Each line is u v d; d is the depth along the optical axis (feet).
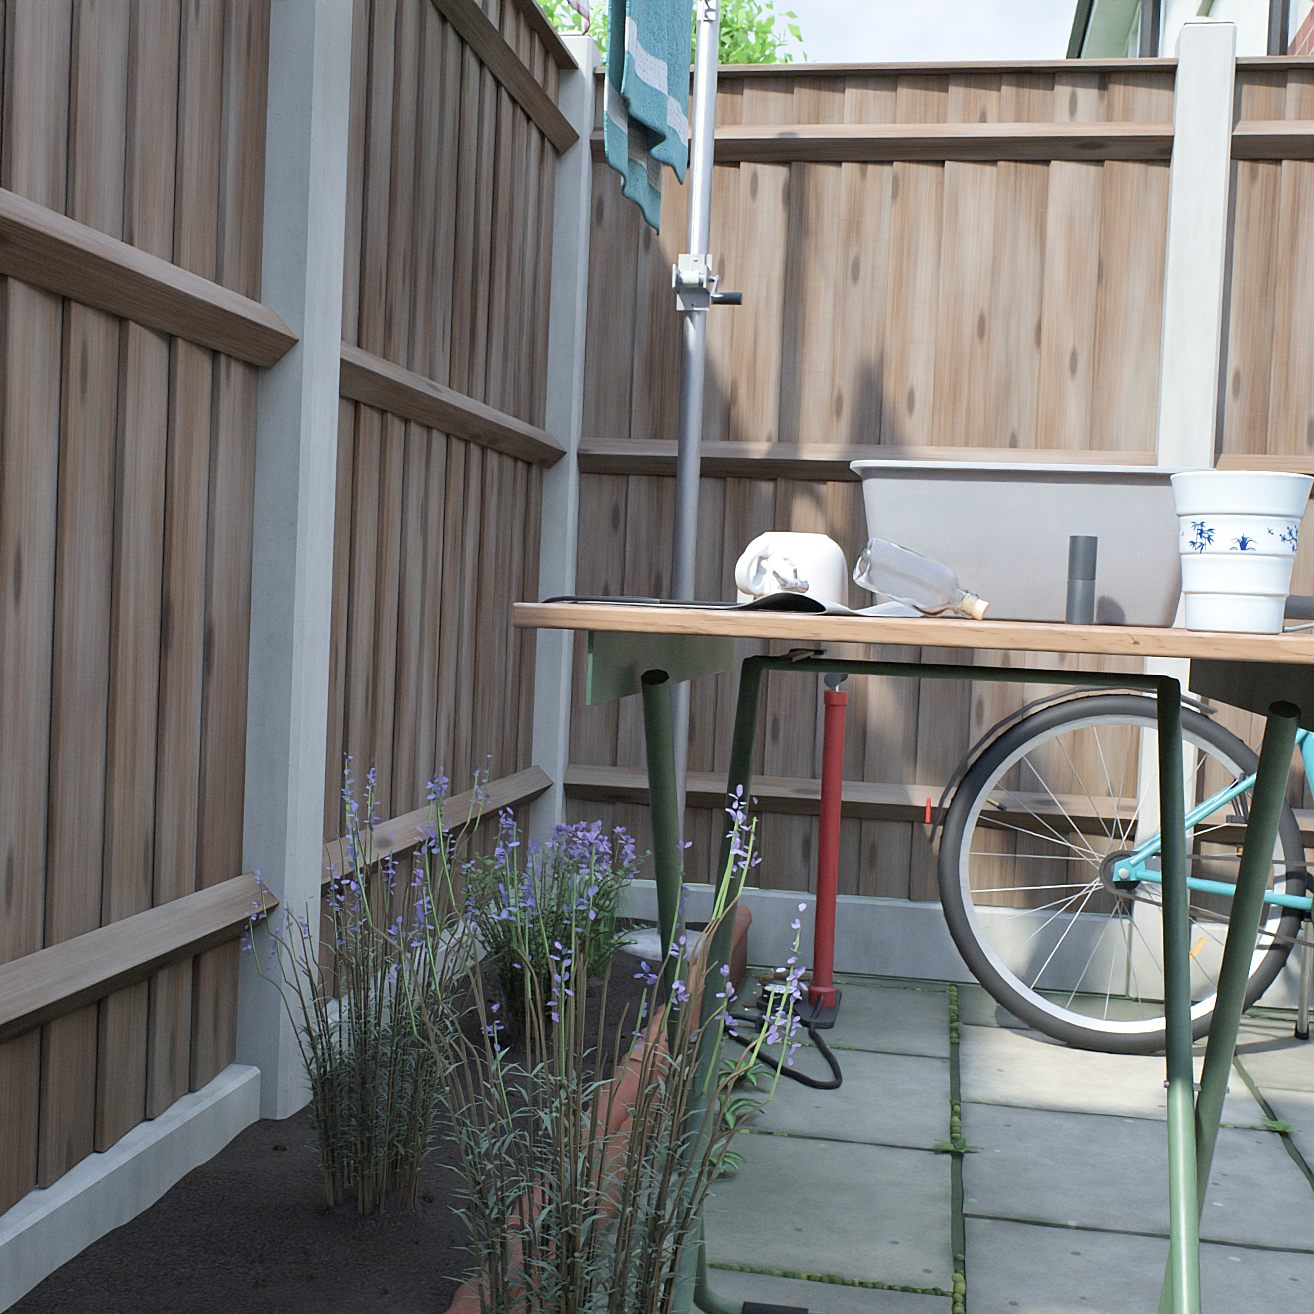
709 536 10.630
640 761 10.741
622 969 9.112
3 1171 4.703
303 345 6.205
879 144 10.264
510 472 9.769
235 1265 4.990
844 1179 6.728
